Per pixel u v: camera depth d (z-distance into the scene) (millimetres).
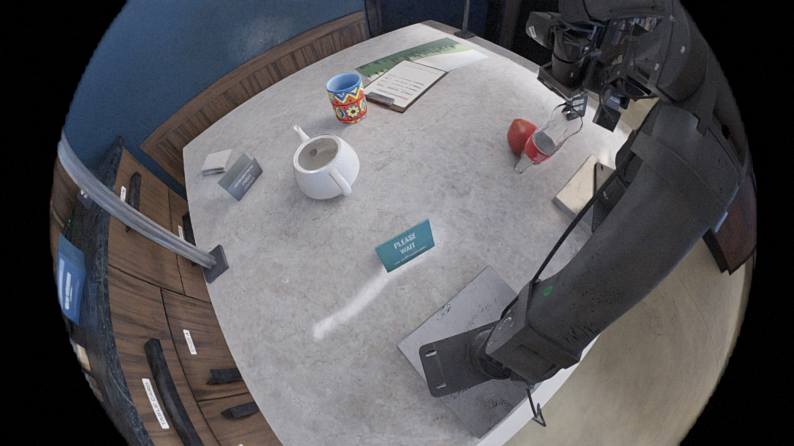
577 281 136
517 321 181
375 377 314
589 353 860
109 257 270
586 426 697
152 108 484
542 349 162
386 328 346
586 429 689
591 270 126
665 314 854
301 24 659
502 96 573
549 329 155
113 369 141
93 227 250
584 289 131
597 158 466
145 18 253
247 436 337
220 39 513
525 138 420
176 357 326
